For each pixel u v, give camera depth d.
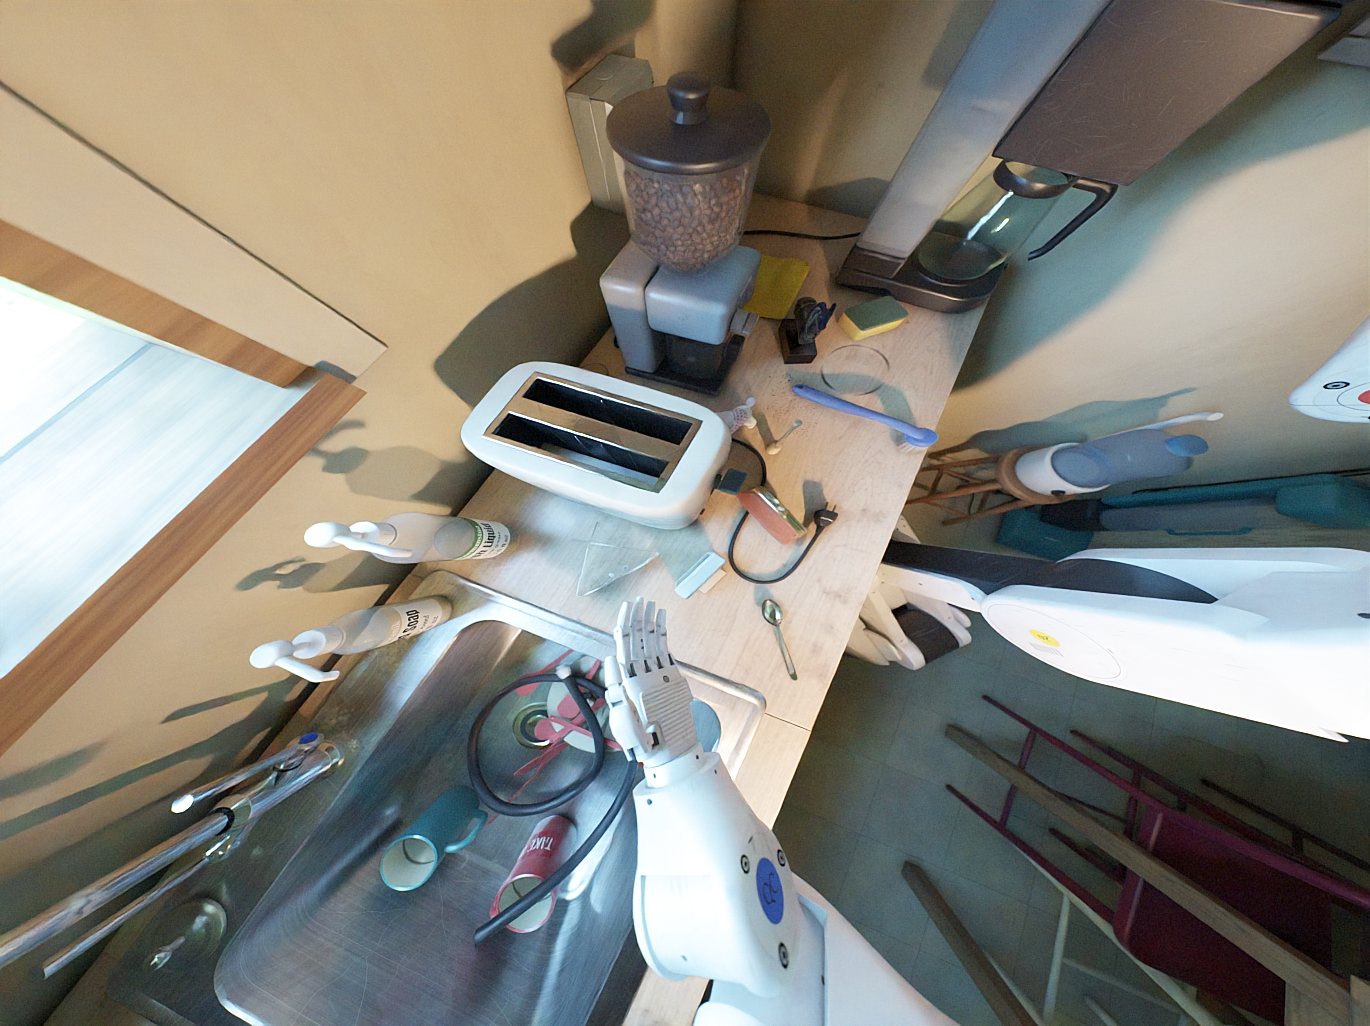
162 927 0.315
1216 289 0.547
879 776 1.099
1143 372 0.725
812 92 0.487
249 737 0.358
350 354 0.251
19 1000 0.291
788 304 0.530
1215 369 0.668
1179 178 0.448
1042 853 1.040
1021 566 0.479
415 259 0.261
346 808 0.377
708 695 0.379
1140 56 0.266
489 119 0.255
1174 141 0.300
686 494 0.257
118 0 0.128
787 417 0.486
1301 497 0.740
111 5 0.128
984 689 1.174
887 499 0.449
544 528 0.438
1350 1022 0.432
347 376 0.256
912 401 0.494
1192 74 0.266
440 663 0.397
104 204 0.143
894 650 0.787
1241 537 0.937
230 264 0.180
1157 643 0.289
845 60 0.447
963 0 0.377
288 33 0.163
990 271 0.517
